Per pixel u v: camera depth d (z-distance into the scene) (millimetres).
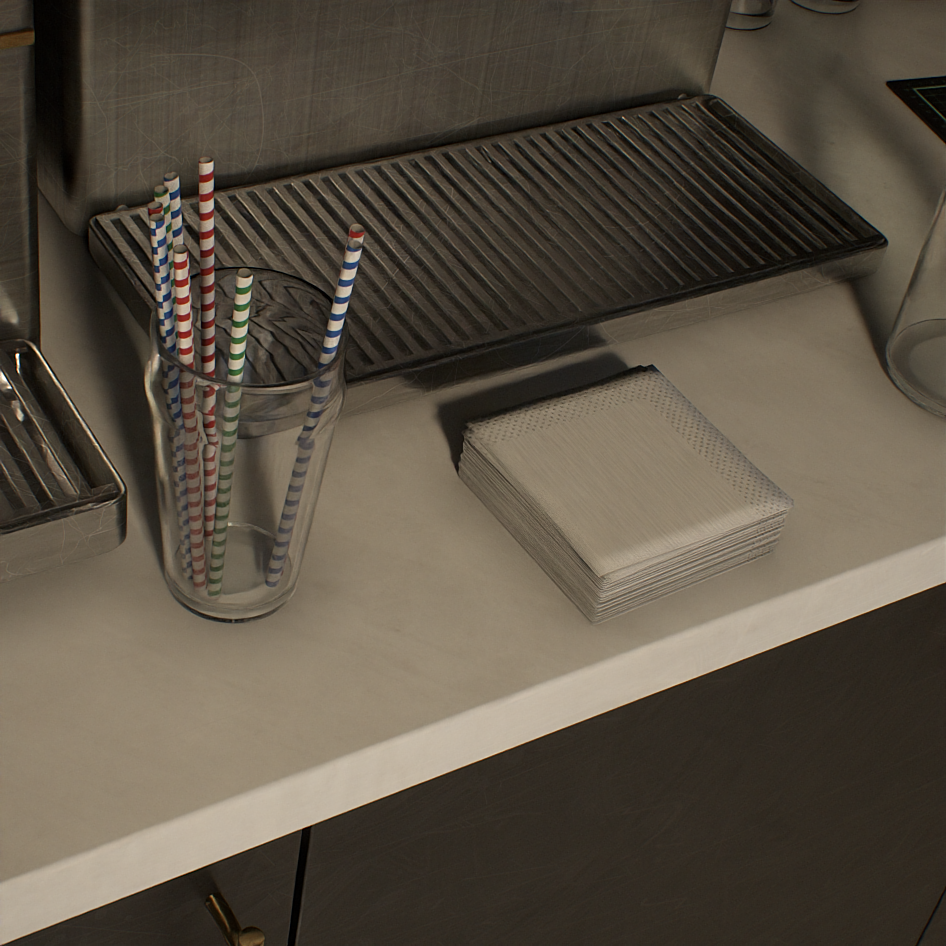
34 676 802
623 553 861
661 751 994
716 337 1061
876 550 940
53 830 743
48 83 1000
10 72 807
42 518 849
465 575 885
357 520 904
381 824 890
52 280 1016
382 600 865
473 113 1134
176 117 1019
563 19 1123
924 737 1170
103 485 852
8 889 723
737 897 1177
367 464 936
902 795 1213
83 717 789
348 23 1040
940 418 1031
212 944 878
